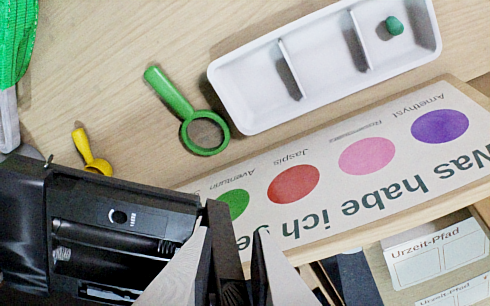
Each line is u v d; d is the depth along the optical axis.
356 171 0.326
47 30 0.384
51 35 0.388
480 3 0.338
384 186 0.287
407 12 0.356
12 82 0.355
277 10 0.370
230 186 0.429
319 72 0.409
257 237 0.095
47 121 0.469
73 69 0.418
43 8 0.366
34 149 0.496
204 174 0.500
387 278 0.410
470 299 0.453
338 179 0.331
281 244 0.292
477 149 0.258
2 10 0.310
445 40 0.373
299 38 0.385
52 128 0.476
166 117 0.458
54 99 0.446
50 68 0.417
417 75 0.404
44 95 0.442
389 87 0.417
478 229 0.324
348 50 0.390
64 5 0.365
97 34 0.390
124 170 0.516
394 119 0.368
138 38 0.393
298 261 0.277
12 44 0.326
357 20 0.367
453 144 0.281
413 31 0.368
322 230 0.282
